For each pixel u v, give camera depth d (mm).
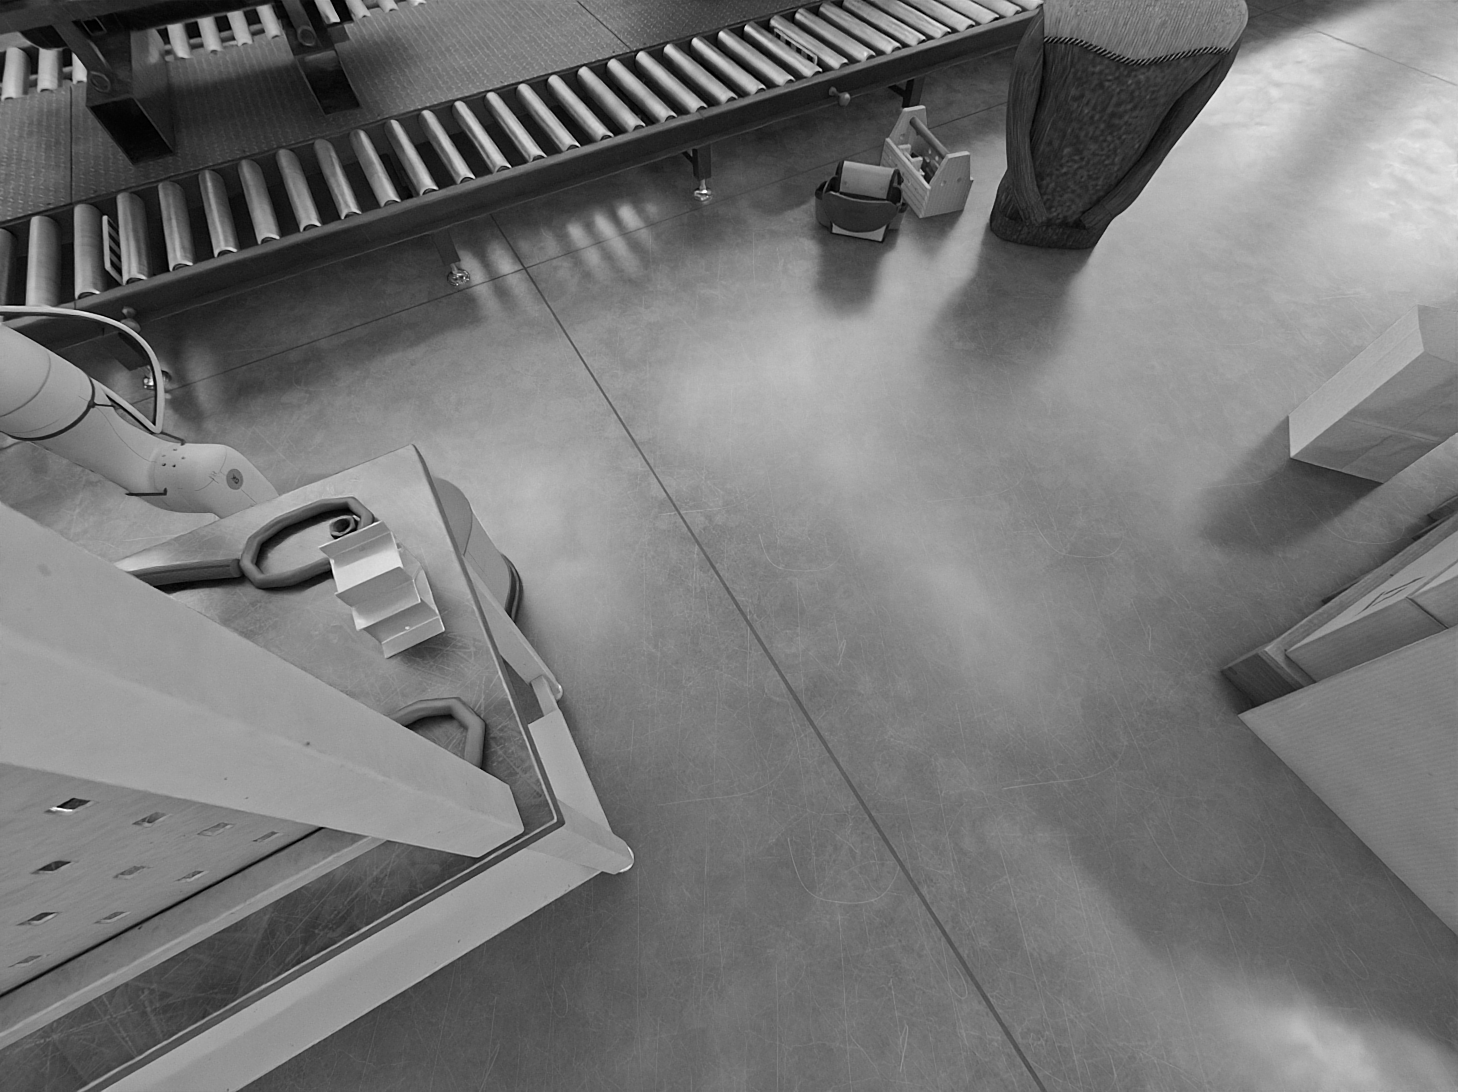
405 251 2050
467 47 2221
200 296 1672
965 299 1855
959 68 2609
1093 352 1727
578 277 1956
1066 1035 963
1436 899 1021
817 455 1564
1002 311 1823
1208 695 1228
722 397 1675
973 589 1361
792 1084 941
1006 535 1430
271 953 436
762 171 2242
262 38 2945
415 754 328
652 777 1176
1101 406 1624
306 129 1946
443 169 2304
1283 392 1633
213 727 191
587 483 1538
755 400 1666
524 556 1434
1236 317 1785
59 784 217
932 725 1212
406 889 454
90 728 166
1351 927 1025
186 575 580
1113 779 1153
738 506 1490
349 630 562
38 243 1664
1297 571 1363
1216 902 1048
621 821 1137
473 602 574
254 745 210
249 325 1878
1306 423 1512
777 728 1217
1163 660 1267
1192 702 1222
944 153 1976
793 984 1005
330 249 1740
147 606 180
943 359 1728
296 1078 960
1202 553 1392
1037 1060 949
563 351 1784
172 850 289
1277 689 1159
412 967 893
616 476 1546
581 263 1992
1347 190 2090
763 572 1396
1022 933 1033
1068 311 1816
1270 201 2069
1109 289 1861
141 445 764
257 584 577
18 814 218
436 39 2262
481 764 492
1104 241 1981
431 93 2048
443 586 583
